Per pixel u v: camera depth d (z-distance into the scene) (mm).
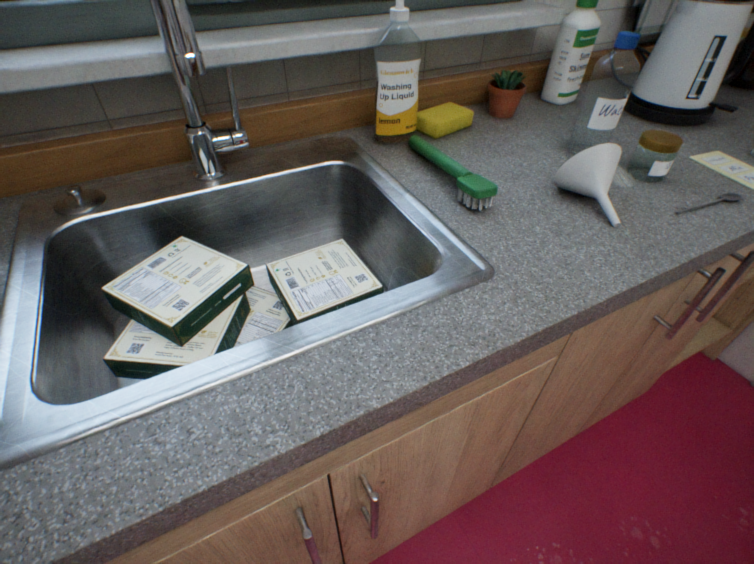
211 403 371
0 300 462
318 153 734
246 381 389
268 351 411
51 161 620
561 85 901
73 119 629
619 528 1107
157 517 309
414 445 587
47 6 546
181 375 390
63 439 341
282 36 626
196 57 397
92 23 577
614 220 576
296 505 520
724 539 1091
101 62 535
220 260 553
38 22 551
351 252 626
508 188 657
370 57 787
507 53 930
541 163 722
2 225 567
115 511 305
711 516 1132
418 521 888
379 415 381
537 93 987
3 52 544
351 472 539
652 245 552
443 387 411
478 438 715
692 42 775
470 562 1046
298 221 749
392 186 653
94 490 316
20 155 598
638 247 548
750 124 862
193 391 377
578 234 568
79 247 591
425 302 465
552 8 819
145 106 663
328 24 690
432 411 540
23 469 327
